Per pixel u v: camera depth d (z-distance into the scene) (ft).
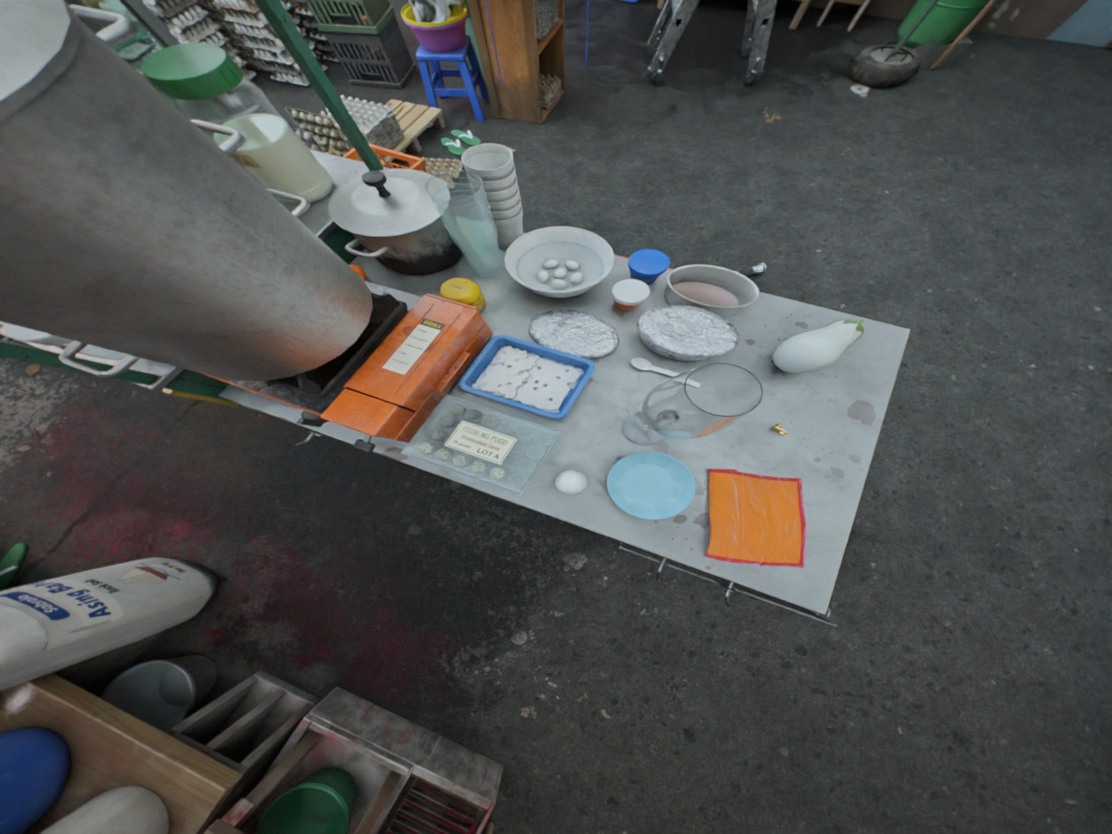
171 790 2.280
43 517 3.850
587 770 3.010
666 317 1.441
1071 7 6.151
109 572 3.062
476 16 4.713
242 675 3.300
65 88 0.470
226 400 1.618
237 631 3.429
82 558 3.693
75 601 2.650
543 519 3.741
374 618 3.445
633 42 6.827
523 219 5.257
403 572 3.585
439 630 3.398
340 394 1.203
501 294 1.667
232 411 4.250
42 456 4.097
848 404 1.440
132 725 2.462
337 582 3.564
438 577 3.563
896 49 5.874
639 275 1.550
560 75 6.060
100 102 0.504
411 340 1.270
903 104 6.017
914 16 6.296
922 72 6.318
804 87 6.233
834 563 1.233
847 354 1.520
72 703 2.472
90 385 4.413
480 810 2.674
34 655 2.317
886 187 5.342
